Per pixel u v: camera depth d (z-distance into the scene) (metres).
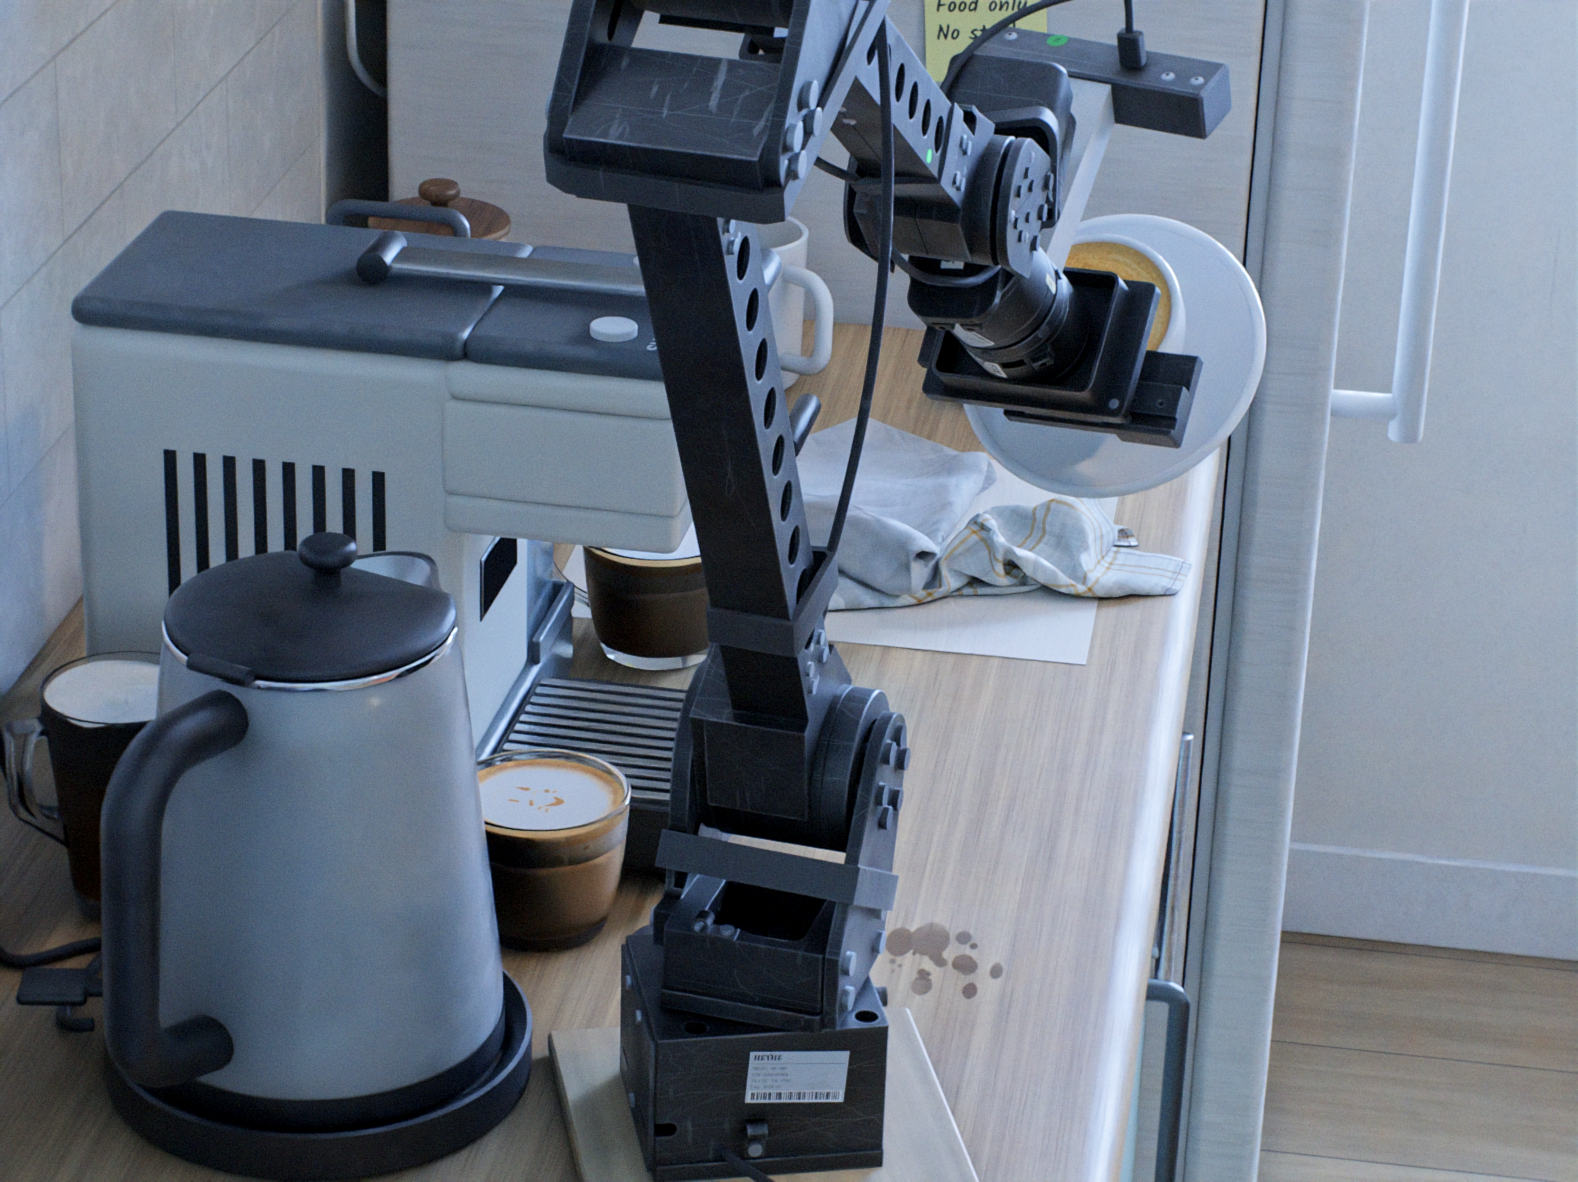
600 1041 1.692
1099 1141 1.655
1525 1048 3.472
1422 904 3.615
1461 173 3.340
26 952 1.767
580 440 1.745
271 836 1.564
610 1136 1.624
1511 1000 3.547
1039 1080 1.695
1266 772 2.636
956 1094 1.682
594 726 1.887
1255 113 2.469
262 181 2.398
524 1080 1.668
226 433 1.777
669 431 1.735
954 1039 1.723
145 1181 1.602
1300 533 2.562
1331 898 3.627
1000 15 2.449
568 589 2.001
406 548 1.783
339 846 1.568
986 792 1.937
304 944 1.578
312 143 2.508
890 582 2.120
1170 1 2.431
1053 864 1.872
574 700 1.912
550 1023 1.725
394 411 1.756
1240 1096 2.741
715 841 1.583
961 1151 1.622
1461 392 3.420
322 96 2.554
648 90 1.319
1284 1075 3.418
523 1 2.494
